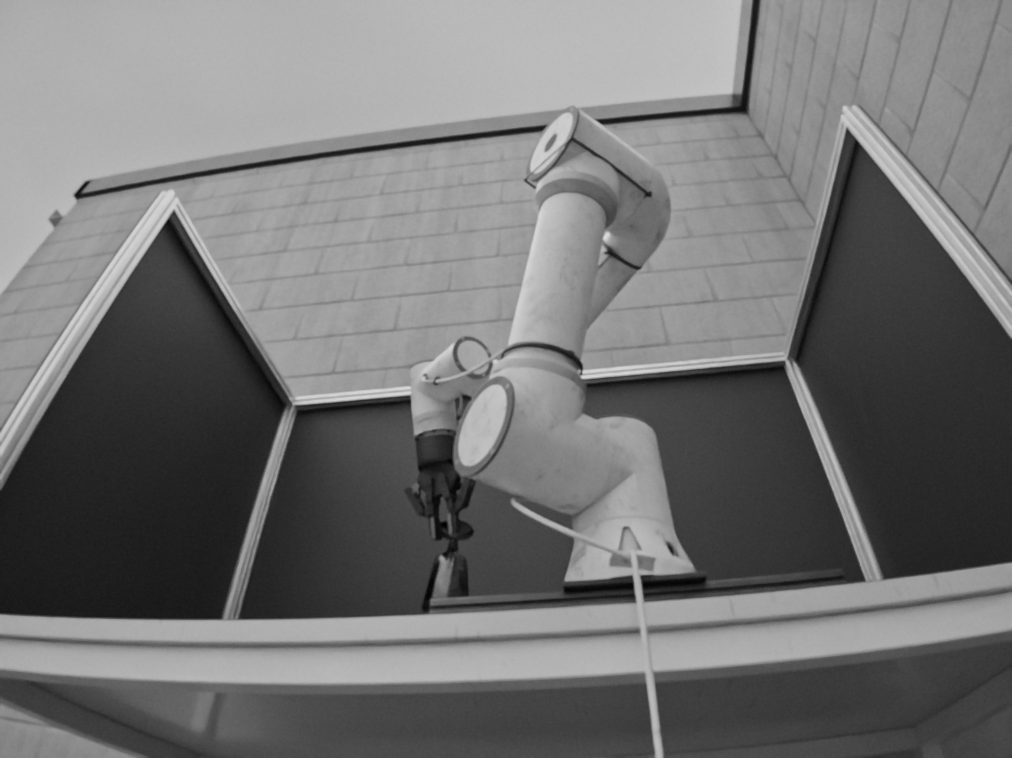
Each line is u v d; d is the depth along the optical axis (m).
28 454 0.894
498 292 2.365
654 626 0.554
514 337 0.710
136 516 1.134
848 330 1.333
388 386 2.092
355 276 2.541
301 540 1.522
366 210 2.887
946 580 0.539
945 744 1.182
